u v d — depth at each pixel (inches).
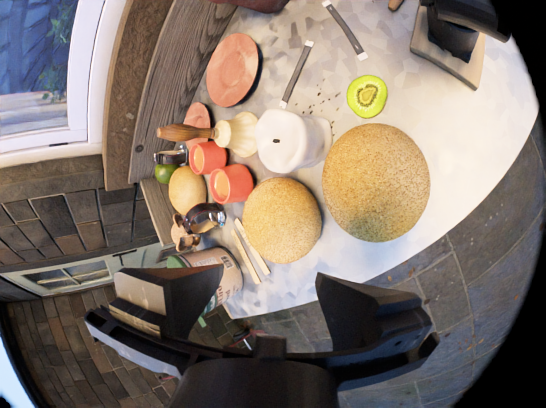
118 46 11.17
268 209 9.62
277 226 9.21
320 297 4.44
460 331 12.13
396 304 2.06
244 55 11.99
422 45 4.04
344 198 6.55
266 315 63.49
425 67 4.61
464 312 13.36
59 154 18.95
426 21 3.33
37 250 24.78
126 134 18.63
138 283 2.87
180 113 19.62
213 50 15.20
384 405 19.65
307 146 7.62
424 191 4.60
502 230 9.45
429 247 24.29
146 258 62.03
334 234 9.55
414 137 5.87
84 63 13.55
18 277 27.34
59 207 21.68
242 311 16.97
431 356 16.16
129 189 27.59
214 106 16.18
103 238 34.77
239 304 17.18
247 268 15.53
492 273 9.70
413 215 4.88
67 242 28.99
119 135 18.20
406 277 27.86
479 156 3.34
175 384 49.42
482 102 2.68
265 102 12.03
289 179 10.43
